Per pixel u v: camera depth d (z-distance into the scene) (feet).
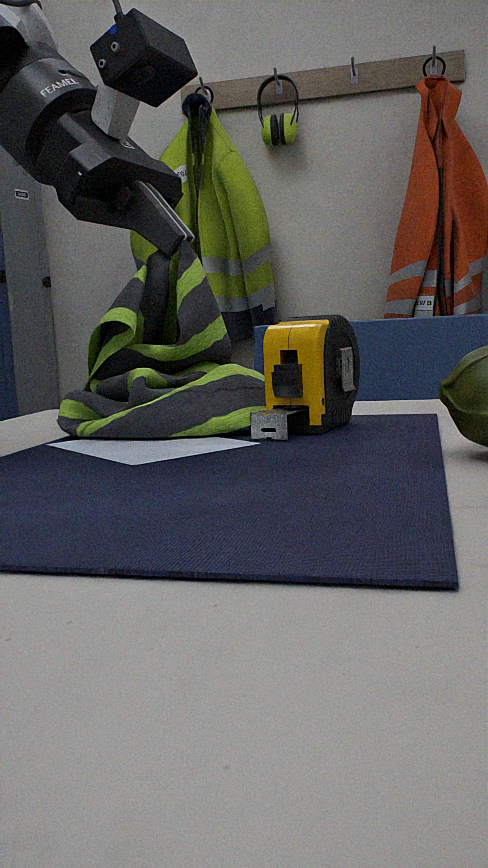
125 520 0.905
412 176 7.306
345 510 0.901
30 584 0.715
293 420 1.579
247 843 0.338
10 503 1.034
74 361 8.883
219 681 0.497
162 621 0.606
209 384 1.642
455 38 7.439
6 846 0.344
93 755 0.415
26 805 0.373
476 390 1.188
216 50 7.969
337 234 7.983
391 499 0.947
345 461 1.232
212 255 7.736
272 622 0.593
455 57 7.409
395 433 1.523
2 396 7.573
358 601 0.629
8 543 0.827
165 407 1.575
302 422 1.569
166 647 0.555
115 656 0.544
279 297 8.225
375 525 0.827
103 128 1.800
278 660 0.524
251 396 1.674
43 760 0.413
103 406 1.669
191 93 7.515
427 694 0.465
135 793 0.379
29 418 2.296
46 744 0.429
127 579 0.716
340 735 0.424
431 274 7.316
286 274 8.169
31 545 0.814
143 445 1.515
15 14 1.901
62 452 1.486
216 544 0.783
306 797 0.369
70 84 1.795
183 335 1.701
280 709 0.456
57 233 8.684
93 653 0.551
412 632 0.560
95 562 0.740
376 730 0.427
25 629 0.603
